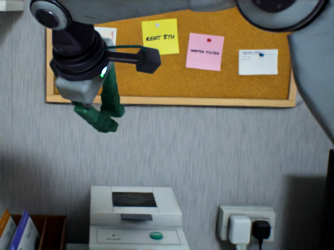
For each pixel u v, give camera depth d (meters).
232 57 1.034
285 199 1.102
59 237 1.061
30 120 1.069
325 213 0.926
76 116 1.067
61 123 1.070
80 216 1.108
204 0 0.379
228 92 1.047
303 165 1.088
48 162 1.086
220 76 1.041
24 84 1.055
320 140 1.078
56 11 0.482
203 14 1.018
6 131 1.073
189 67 1.029
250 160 1.086
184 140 1.077
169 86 1.045
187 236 1.117
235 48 1.031
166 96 1.049
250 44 1.029
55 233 1.059
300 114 1.067
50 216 1.052
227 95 1.048
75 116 1.067
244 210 1.079
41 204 1.103
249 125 1.071
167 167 1.088
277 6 0.330
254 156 1.084
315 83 0.331
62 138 1.076
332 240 0.926
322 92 0.329
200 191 1.098
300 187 1.097
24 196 1.100
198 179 1.093
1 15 1.029
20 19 1.030
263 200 1.102
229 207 1.090
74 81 0.559
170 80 1.042
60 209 1.105
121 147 1.080
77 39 0.522
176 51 1.022
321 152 1.083
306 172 1.091
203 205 1.104
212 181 1.094
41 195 1.099
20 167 1.088
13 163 1.086
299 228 1.114
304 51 0.333
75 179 1.093
